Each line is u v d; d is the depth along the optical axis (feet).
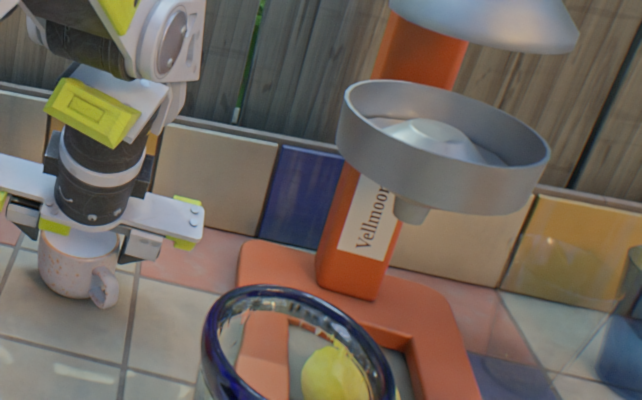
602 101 1.890
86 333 1.702
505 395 1.659
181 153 2.098
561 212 1.909
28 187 1.621
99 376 1.584
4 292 1.805
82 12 1.077
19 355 1.616
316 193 2.047
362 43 1.982
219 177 2.098
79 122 1.238
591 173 1.962
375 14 1.947
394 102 1.544
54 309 1.767
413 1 1.255
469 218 1.972
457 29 1.179
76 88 1.259
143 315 1.782
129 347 1.679
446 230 1.999
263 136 2.040
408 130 1.377
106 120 1.227
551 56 1.879
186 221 1.593
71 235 1.918
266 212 2.104
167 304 1.830
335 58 2.014
